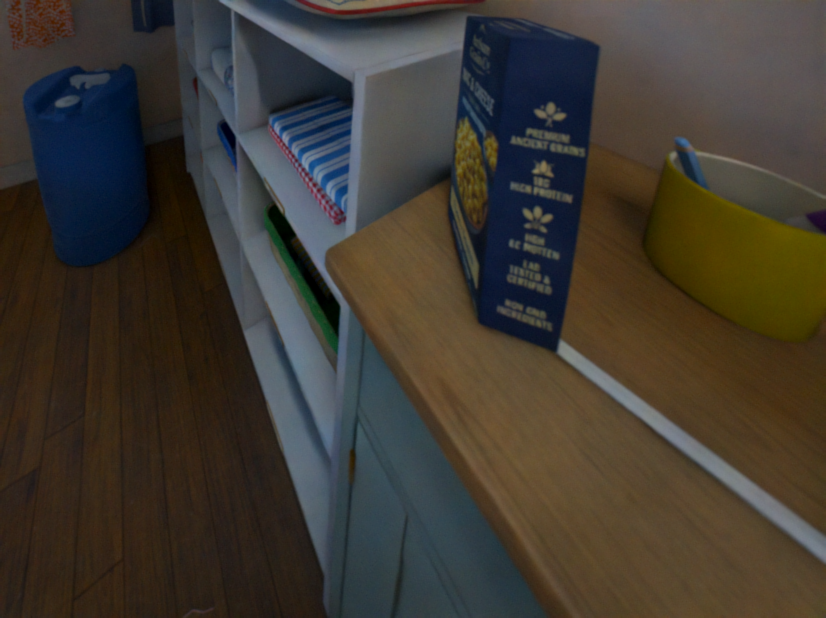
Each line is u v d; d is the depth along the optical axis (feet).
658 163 1.194
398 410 0.762
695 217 0.746
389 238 0.922
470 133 0.808
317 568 1.846
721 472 0.506
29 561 1.873
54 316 3.081
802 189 0.737
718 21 1.040
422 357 0.662
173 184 4.704
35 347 2.849
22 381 2.632
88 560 1.875
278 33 1.491
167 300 3.209
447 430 0.568
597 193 1.075
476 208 0.730
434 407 0.594
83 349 2.833
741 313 0.702
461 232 0.841
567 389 0.614
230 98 2.763
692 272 0.757
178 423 2.399
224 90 2.907
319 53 1.193
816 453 0.537
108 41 4.974
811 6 0.897
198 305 3.163
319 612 1.727
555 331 0.634
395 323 0.720
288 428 2.179
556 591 0.428
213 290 3.296
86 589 1.792
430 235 0.930
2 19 4.280
